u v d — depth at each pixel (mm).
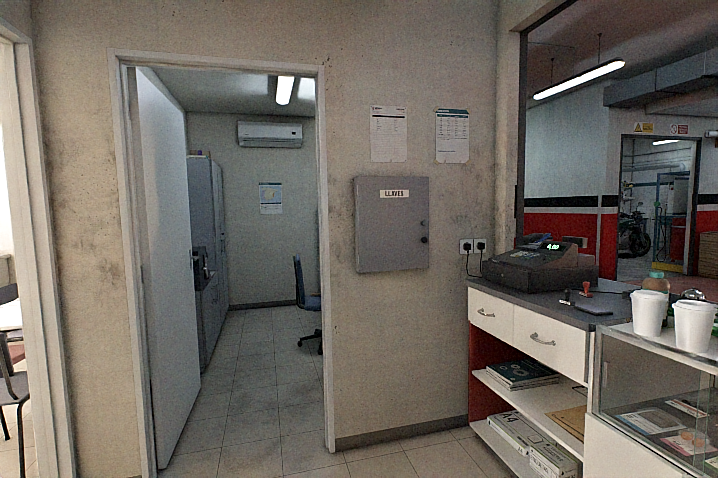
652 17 3841
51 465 1612
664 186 10316
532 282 1648
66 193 1591
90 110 1588
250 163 4797
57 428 1617
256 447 2081
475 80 2054
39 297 1548
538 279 1655
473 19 2019
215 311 3618
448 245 2099
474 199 2118
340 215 1918
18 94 1471
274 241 4965
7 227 4170
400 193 1913
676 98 5467
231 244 4823
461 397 2212
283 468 1909
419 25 1941
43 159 1538
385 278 2016
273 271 4996
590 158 6079
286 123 4703
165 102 2175
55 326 1581
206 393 2702
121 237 1661
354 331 1995
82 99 1577
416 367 2114
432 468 1887
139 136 1752
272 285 5009
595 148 5980
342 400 2012
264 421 2333
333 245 1923
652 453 1080
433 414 2171
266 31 1746
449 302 2134
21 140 1482
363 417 2054
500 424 1988
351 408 2030
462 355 2188
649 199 10733
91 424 1696
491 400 2126
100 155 1612
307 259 5104
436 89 1997
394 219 1918
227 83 3575
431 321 2113
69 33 1544
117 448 1734
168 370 2022
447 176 2060
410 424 2136
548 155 6966
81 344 1657
